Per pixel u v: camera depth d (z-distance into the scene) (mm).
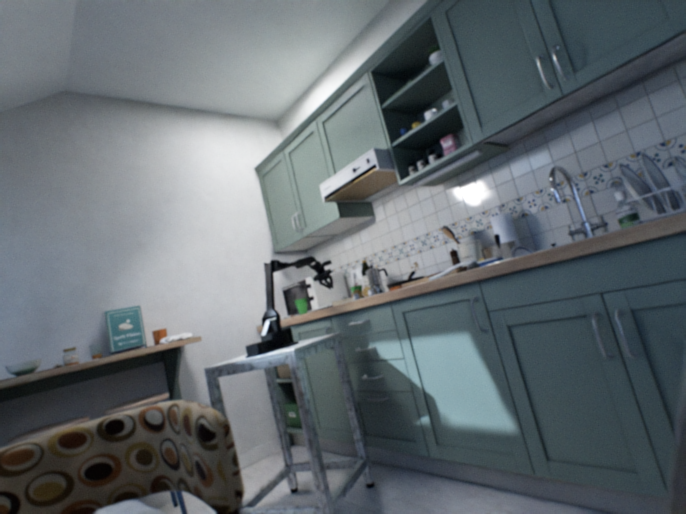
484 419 1588
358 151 2387
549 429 1391
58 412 2169
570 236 1703
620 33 1348
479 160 2058
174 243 2786
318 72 3073
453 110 1916
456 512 1547
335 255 3157
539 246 1928
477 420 1613
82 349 2307
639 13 1304
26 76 2247
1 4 1740
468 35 1774
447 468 1833
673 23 1236
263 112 3449
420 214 2466
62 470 1066
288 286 3092
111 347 2311
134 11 2146
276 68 2905
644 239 1106
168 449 1102
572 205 1799
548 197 1875
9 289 2178
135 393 2410
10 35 1920
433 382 1770
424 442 1833
